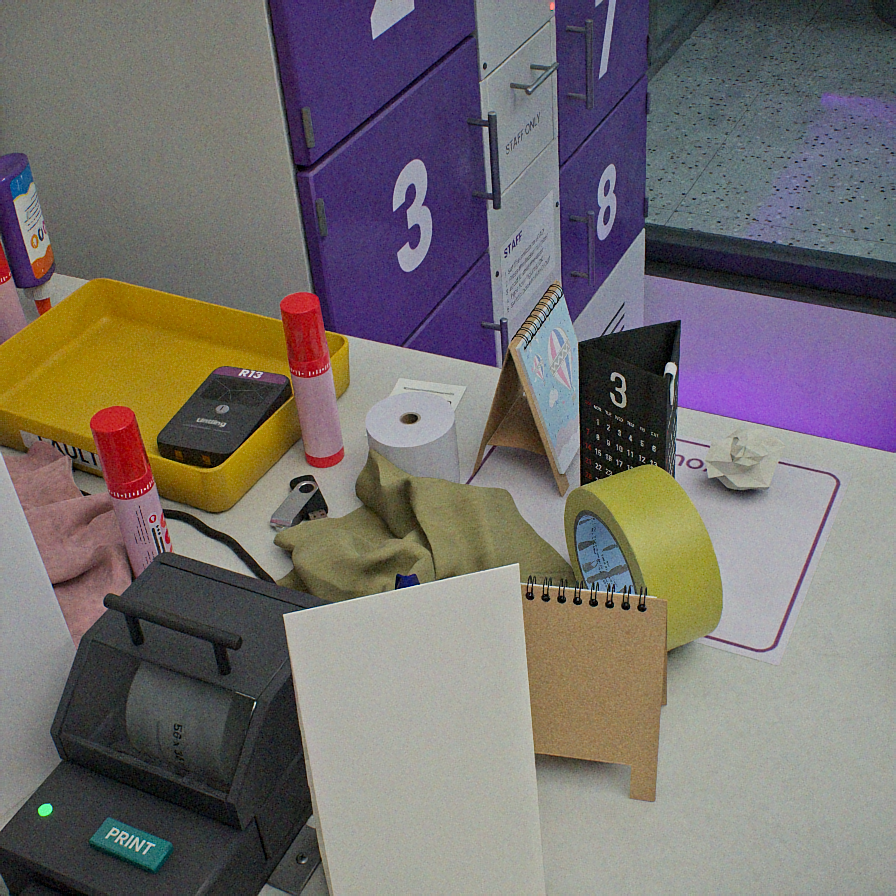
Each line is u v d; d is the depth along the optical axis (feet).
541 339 2.972
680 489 2.501
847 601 2.735
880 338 7.343
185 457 3.232
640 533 2.436
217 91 3.862
